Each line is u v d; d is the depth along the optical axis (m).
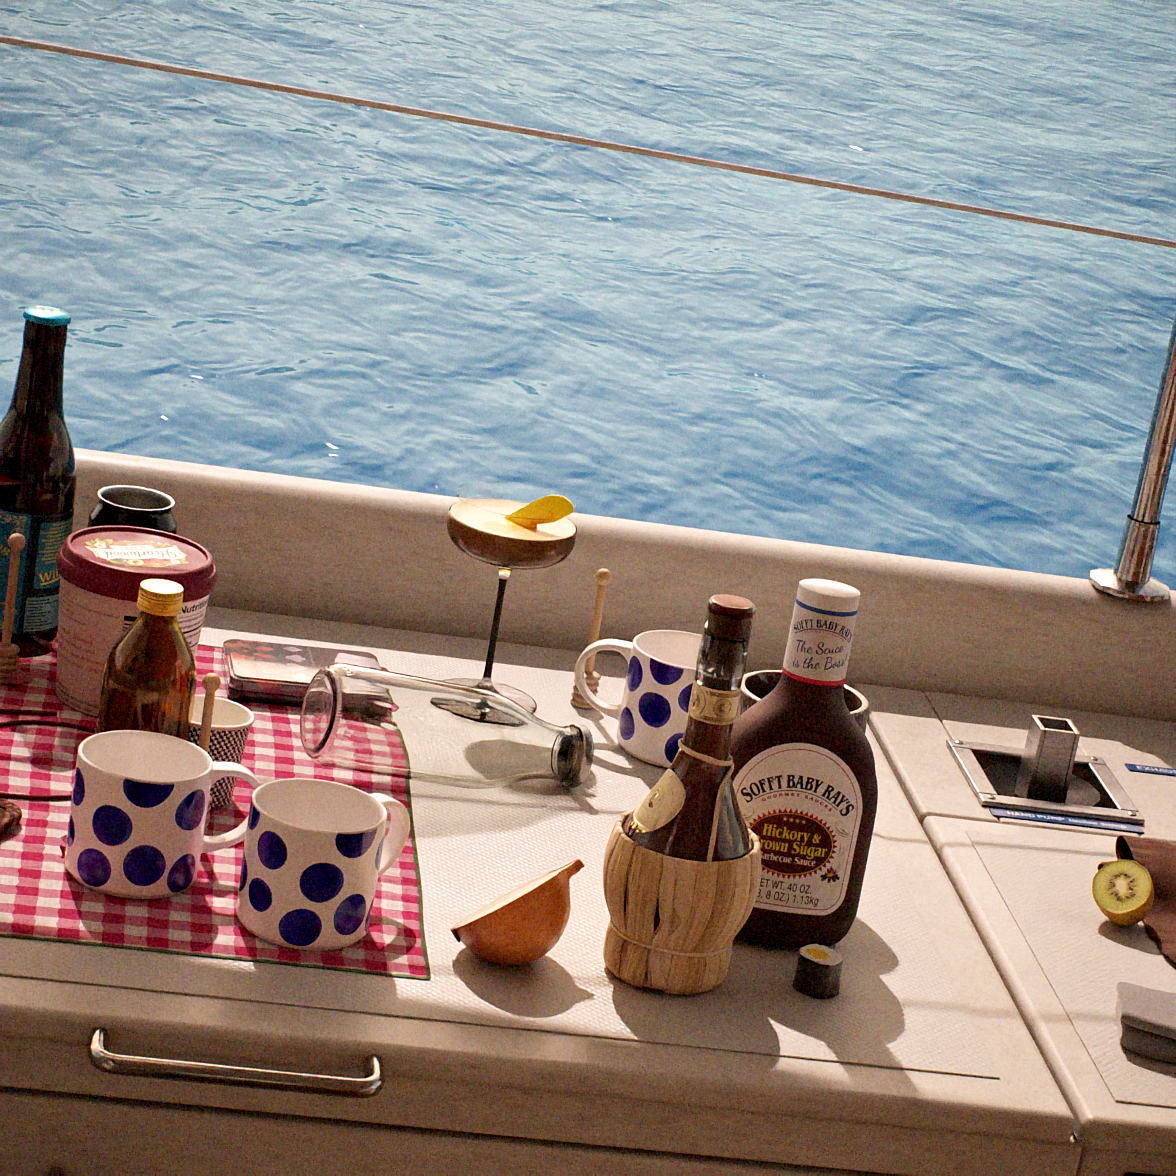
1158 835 2.444
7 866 2.029
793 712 2.073
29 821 2.102
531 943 1.992
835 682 2.076
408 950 2.013
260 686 2.374
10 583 2.311
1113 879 2.248
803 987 2.052
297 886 1.968
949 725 2.605
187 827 2.012
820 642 2.064
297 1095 1.902
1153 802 2.513
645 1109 1.931
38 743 2.232
